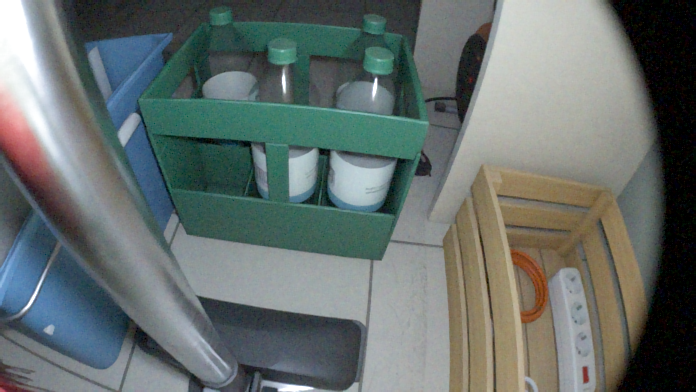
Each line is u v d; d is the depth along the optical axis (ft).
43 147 0.233
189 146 1.640
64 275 1.020
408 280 1.575
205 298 1.469
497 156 1.335
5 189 1.113
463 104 1.921
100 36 3.617
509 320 0.892
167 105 1.139
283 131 1.143
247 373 1.260
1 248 1.108
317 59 2.825
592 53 0.800
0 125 0.203
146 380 1.330
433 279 1.566
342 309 1.513
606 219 1.152
